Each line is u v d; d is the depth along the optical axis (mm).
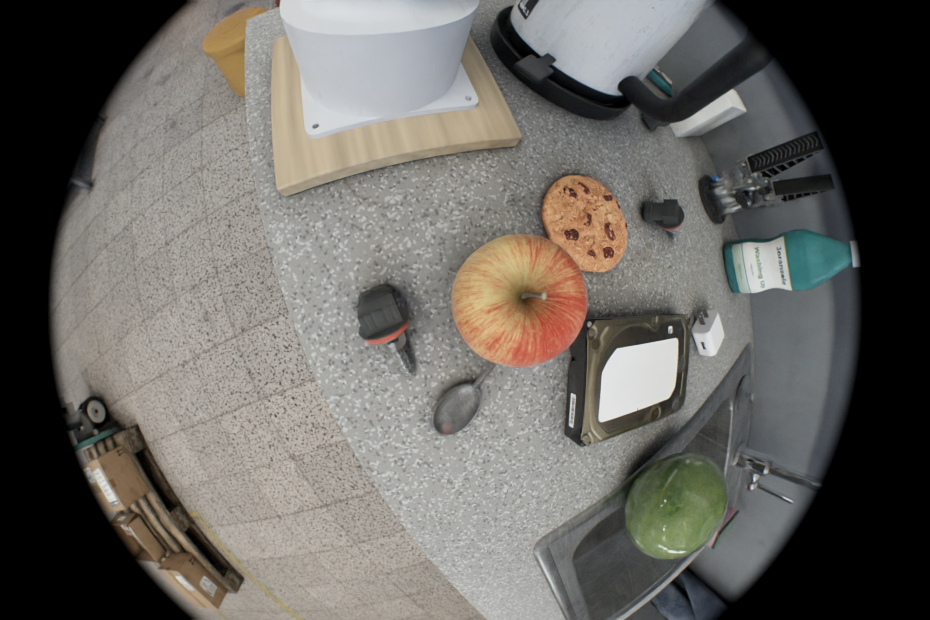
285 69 140
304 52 93
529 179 197
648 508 160
